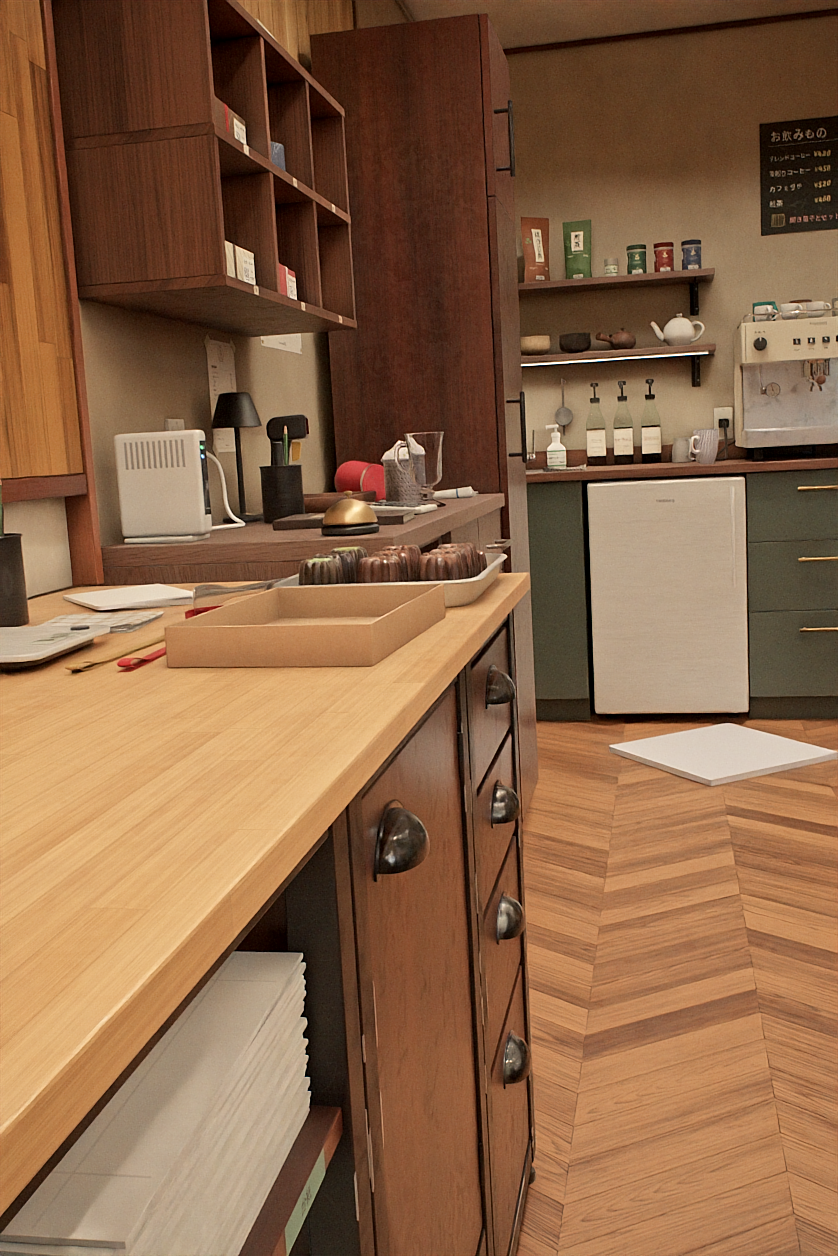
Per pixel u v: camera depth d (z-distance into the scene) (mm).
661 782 3554
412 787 968
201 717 813
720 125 4512
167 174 1702
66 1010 388
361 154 2826
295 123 2147
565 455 4716
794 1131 1765
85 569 1708
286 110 2147
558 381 4769
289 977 706
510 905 1436
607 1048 2034
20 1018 384
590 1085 1921
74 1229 482
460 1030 1154
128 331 1925
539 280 4594
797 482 4063
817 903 2597
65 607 1478
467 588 1281
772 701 4246
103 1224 484
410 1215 922
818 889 2674
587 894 2720
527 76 4623
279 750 711
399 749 917
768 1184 1646
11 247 1514
